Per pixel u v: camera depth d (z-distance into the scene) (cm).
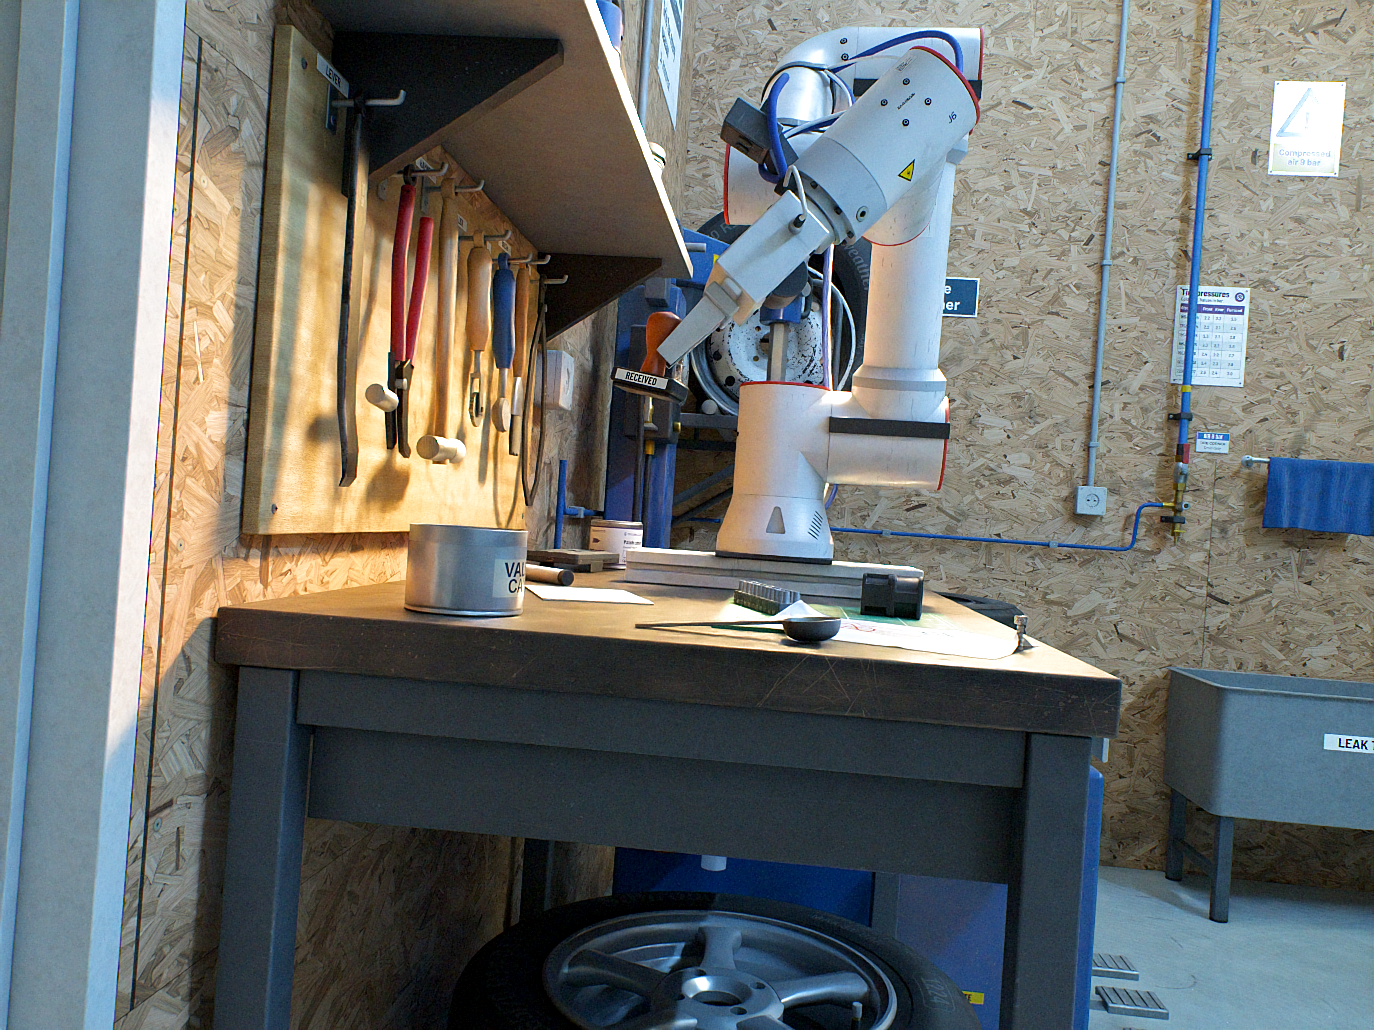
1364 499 319.2
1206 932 279.8
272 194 79.1
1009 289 334.5
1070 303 332.9
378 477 101.1
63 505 65.9
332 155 86.8
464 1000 112.6
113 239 65.7
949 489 335.7
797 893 179.9
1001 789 75.9
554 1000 111.9
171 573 71.1
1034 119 334.2
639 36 238.6
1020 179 334.4
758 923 138.6
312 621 75.6
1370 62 326.0
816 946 133.5
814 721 73.9
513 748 78.9
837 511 338.5
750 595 103.8
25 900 65.9
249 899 76.3
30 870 65.9
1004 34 335.1
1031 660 77.9
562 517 180.0
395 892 118.8
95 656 65.6
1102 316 329.8
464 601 80.5
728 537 134.3
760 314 236.9
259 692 76.4
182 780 74.2
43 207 64.8
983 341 335.1
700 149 342.9
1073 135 333.1
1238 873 327.8
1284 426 327.4
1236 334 328.3
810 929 135.9
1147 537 330.6
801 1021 133.1
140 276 65.6
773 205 80.2
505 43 87.8
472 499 131.5
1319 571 326.3
